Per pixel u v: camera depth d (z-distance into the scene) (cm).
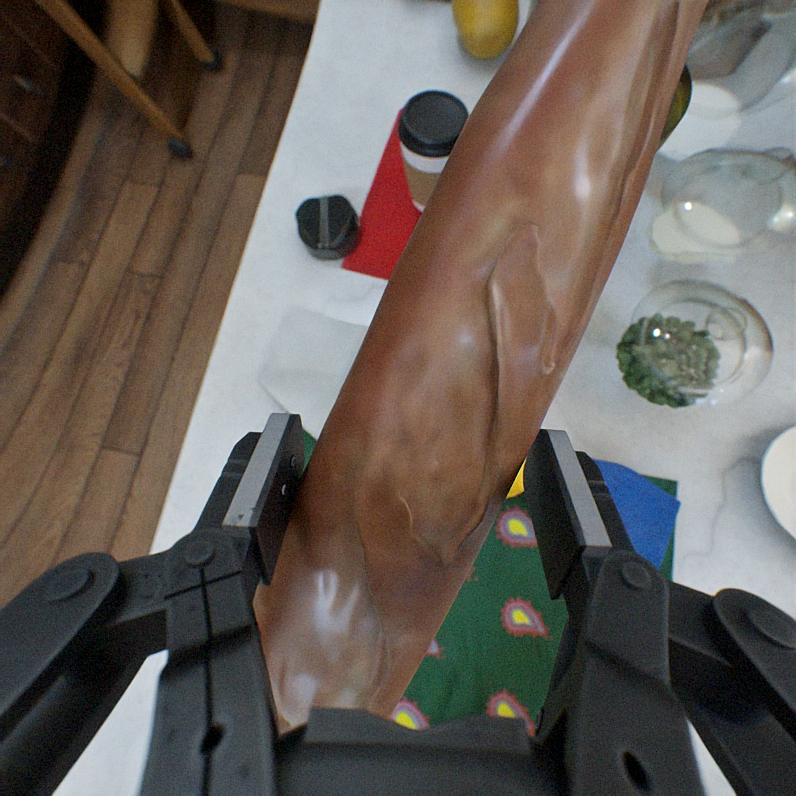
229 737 5.5
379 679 11.5
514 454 10.5
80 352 144.6
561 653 8.8
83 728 7.7
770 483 37.8
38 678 6.6
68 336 146.2
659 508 36.3
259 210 48.5
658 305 44.1
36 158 156.0
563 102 8.7
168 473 133.1
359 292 45.5
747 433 40.5
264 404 42.6
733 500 39.0
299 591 11.0
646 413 41.3
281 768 5.8
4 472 134.7
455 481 10.3
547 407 10.7
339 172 49.6
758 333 43.1
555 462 10.5
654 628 7.4
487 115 9.2
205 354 143.0
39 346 145.5
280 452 10.2
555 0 8.9
